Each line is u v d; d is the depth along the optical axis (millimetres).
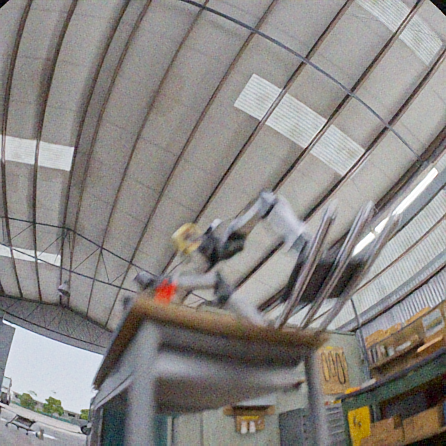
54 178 6812
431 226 4376
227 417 2965
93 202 7531
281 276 8076
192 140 5888
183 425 3189
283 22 3902
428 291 4022
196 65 4763
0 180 6207
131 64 4879
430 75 3591
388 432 1506
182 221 7393
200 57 4640
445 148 4188
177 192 6826
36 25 3496
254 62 4553
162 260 8551
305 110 5054
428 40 3236
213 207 6942
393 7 3058
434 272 3943
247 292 8810
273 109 4991
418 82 3901
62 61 4445
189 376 589
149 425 423
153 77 5035
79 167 6819
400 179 5409
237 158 5823
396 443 1320
